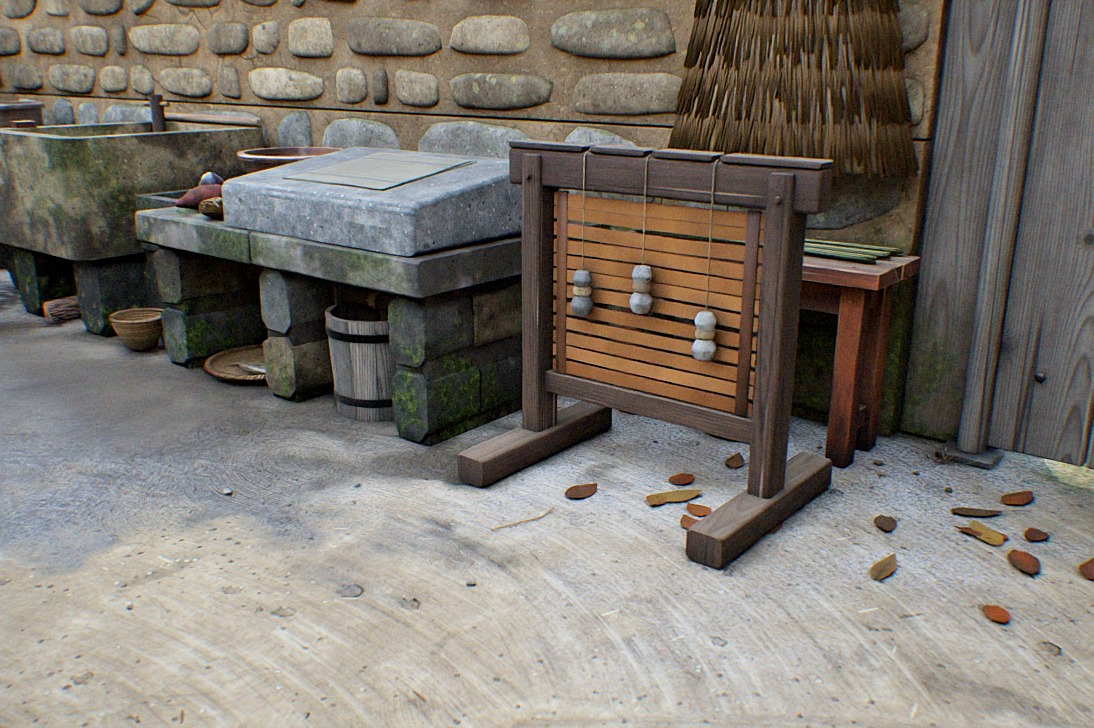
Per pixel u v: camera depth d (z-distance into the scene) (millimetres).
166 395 2383
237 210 2255
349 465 1979
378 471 1951
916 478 1930
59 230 2764
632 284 1801
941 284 2026
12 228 2940
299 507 1793
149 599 1486
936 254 2019
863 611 1463
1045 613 1461
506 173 2116
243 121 3122
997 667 1330
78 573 1560
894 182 1994
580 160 1785
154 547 1644
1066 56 1767
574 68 2435
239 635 1395
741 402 1715
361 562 1598
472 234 2058
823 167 1520
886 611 1464
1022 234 1879
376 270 1989
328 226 2071
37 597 1490
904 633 1408
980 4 1863
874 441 2076
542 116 2529
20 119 3682
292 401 2343
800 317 2200
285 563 1594
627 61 2339
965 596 1506
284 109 3125
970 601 1492
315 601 1483
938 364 2067
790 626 1424
